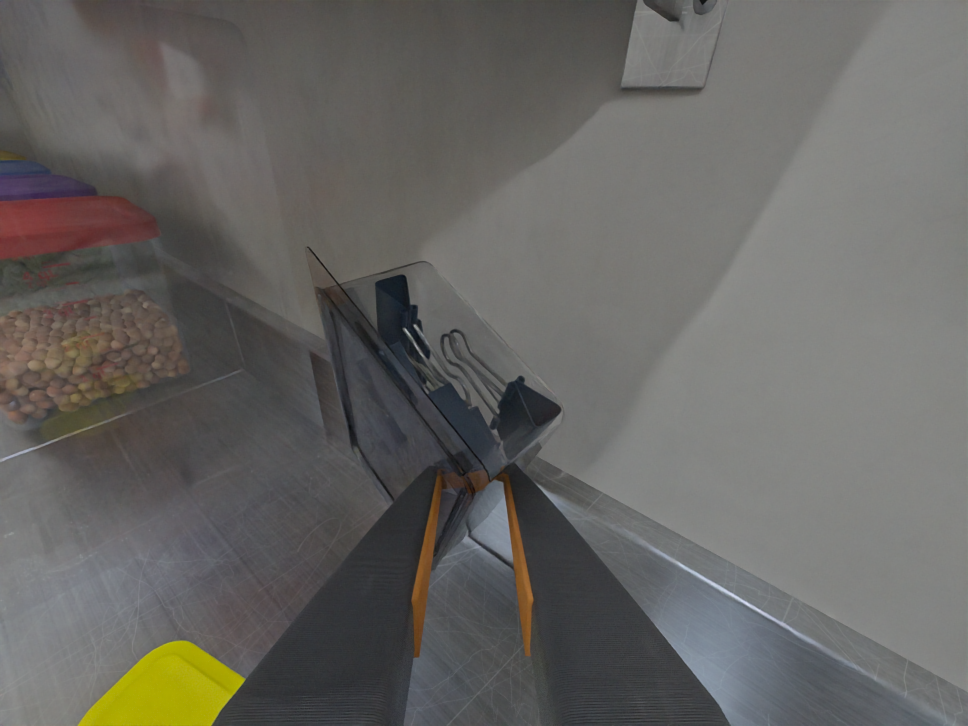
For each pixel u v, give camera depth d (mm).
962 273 127
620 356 212
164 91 421
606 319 208
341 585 81
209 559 309
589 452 250
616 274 196
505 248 231
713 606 210
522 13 177
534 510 110
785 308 159
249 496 361
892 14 116
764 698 212
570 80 176
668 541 226
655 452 221
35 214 426
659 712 56
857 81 125
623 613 74
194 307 577
